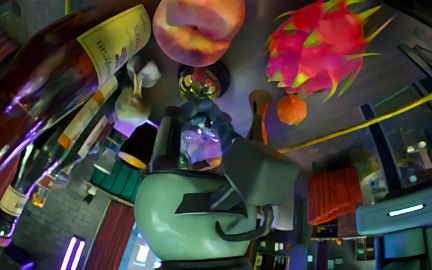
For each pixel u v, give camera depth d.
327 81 0.120
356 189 1.219
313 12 0.099
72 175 1.393
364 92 0.189
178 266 0.059
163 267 0.061
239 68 0.220
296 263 2.284
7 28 0.988
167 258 0.064
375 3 0.101
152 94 0.305
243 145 0.057
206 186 0.090
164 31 0.118
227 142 0.162
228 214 0.079
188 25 0.120
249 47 0.191
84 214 1.470
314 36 0.099
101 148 1.948
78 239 1.250
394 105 0.918
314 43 0.102
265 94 0.236
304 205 2.981
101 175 1.746
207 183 0.092
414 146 1.134
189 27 0.124
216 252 0.066
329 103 0.225
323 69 0.111
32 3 0.763
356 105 0.211
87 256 1.203
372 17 0.114
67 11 0.132
